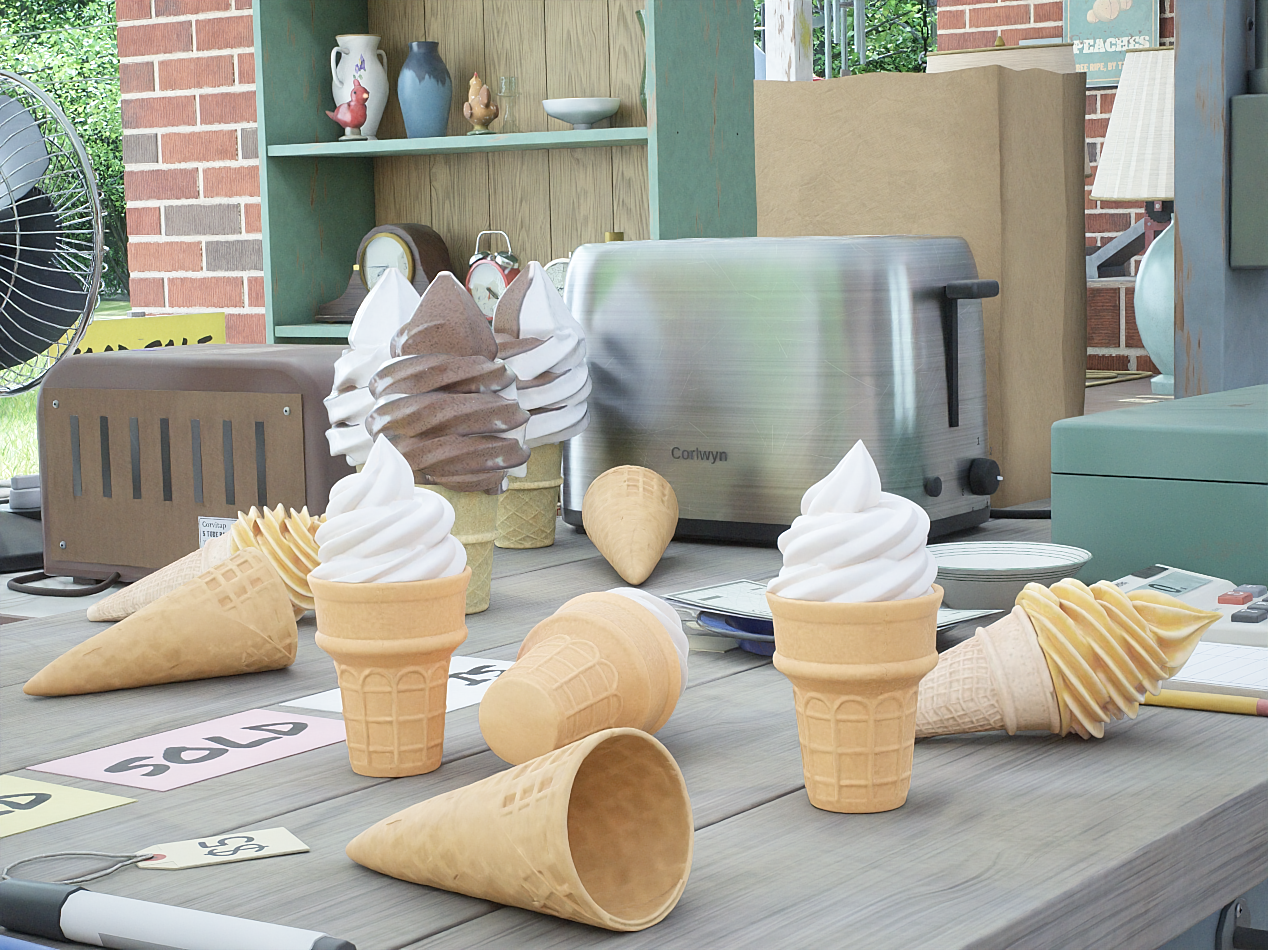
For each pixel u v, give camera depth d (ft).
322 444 5.479
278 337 14.626
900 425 4.778
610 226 14.229
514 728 2.897
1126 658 3.009
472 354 4.141
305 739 3.199
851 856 2.561
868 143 5.578
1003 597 3.993
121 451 5.797
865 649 2.678
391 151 14.135
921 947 2.241
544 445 4.958
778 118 5.727
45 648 3.956
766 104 5.746
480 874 2.367
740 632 3.695
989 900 2.387
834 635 2.681
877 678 2.682
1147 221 21.896
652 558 4.506
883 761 2.728
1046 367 5.629
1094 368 12.588
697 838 2.650
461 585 2.965
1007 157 5.428
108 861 2.618
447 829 2.401
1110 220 23.543
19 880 2.369
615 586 4.462
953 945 2.245
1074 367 5.729
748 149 13.544
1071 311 5.708
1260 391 4.845
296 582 4.070
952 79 5.436
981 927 2.299
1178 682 3.308
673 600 3.880
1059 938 2.411
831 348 4.769
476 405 4.082
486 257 14.015
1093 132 23.552
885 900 2.396
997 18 24.020
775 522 4.865
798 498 4.831
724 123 13.334
